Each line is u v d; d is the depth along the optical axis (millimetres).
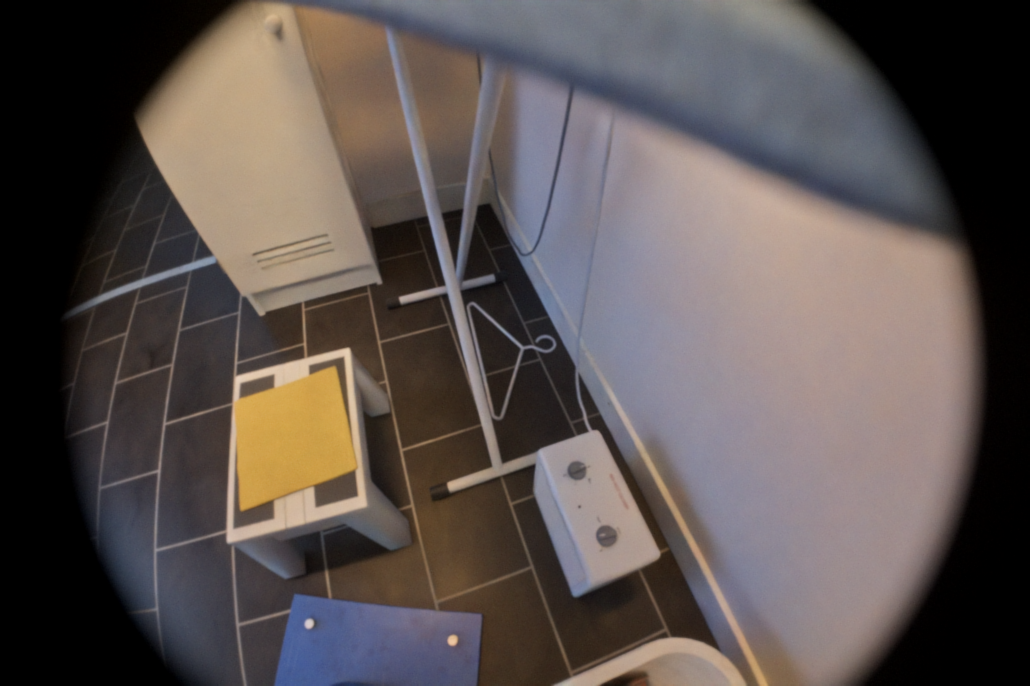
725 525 621
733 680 476
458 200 1419
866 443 352
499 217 1392
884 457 335
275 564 697
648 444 813
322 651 687
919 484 303
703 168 461
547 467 670
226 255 953
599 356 928
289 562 707
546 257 1085
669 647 502
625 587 774
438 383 1035
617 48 55
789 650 523
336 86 1008
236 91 691
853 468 372
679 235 542
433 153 1264
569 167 799
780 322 420
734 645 650
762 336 451
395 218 1387
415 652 694
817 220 342
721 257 479
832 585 426
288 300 1169
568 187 831
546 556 807
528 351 1096
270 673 667
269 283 1066
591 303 888
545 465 672
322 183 911
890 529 339
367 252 1108
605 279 792
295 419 702
